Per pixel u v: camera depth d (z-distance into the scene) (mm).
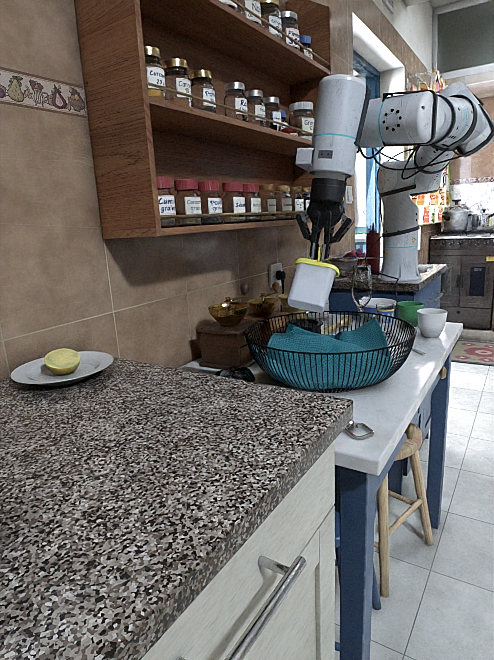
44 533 357
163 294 1082
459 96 1030
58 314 842
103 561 323
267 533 449
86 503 395
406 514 1363
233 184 1074
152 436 516
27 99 751
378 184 1593
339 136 869
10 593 296
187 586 308
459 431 2224
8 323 760
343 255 2087
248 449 474
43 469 456
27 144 760
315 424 522
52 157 802
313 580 596
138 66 756
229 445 485
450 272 4068
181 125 974
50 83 783
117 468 451
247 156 1325
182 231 884
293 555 511
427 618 1198
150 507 384
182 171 1090
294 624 554
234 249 1323
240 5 985
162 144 1024
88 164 869
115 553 331
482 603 1230
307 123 1392
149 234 836
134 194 833
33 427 558
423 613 1215
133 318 1006
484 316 3669
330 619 651
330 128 870
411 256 1558
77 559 326
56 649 253
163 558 323
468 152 1129
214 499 391
